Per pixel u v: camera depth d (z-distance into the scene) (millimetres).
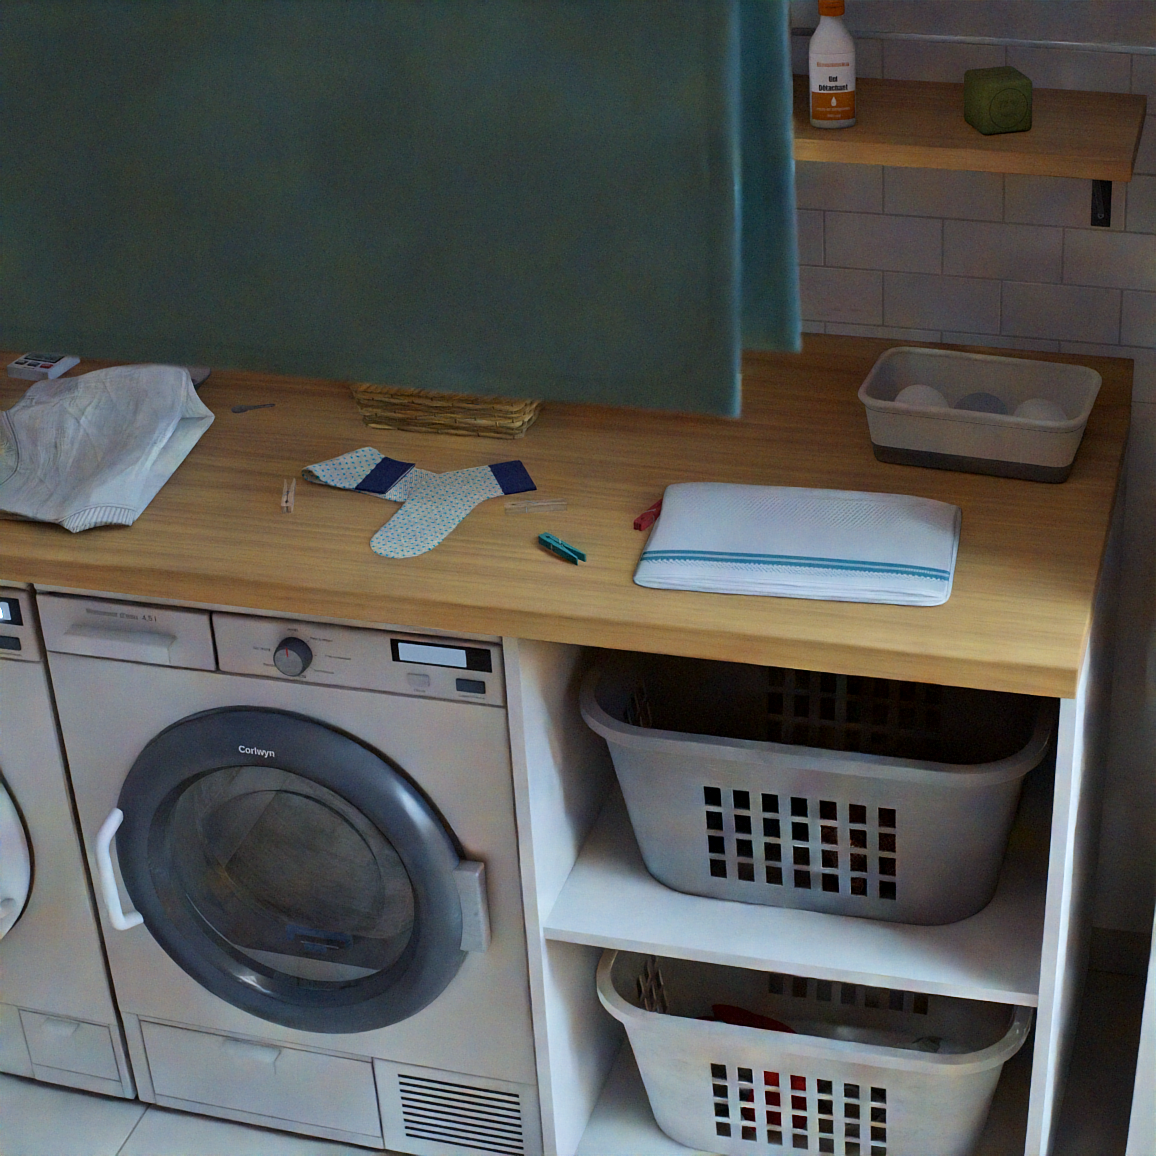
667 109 1106
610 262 1154
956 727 2886
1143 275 2748
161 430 2775
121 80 1183
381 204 1174
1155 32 2600
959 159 2501
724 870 2798
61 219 1236
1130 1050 3121
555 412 2900
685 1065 2865
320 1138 3076
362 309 1208
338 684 2652
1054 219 2749
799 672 3186
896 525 2552
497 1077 2892
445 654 2582
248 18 1145
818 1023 3170
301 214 1192
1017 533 2558
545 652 2629
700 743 2580
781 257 1190
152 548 2650
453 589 2523
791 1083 2988
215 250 1219
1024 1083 3037
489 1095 2915
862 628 2400
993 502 2625
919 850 2605
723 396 1174
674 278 1149
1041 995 2545
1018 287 2808
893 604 2439
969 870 2622
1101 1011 3197
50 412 2839
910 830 2590
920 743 2909
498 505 2689
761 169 1169
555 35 1102
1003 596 2439
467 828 2704
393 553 2596
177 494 2766
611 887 2789
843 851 2641
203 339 1248
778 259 1191
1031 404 2678
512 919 2752
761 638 2403
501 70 1118
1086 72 2647
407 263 1186
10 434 2844
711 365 1167
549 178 1140
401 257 1185
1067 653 2332
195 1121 3117
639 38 1091
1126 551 2941
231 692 2712
